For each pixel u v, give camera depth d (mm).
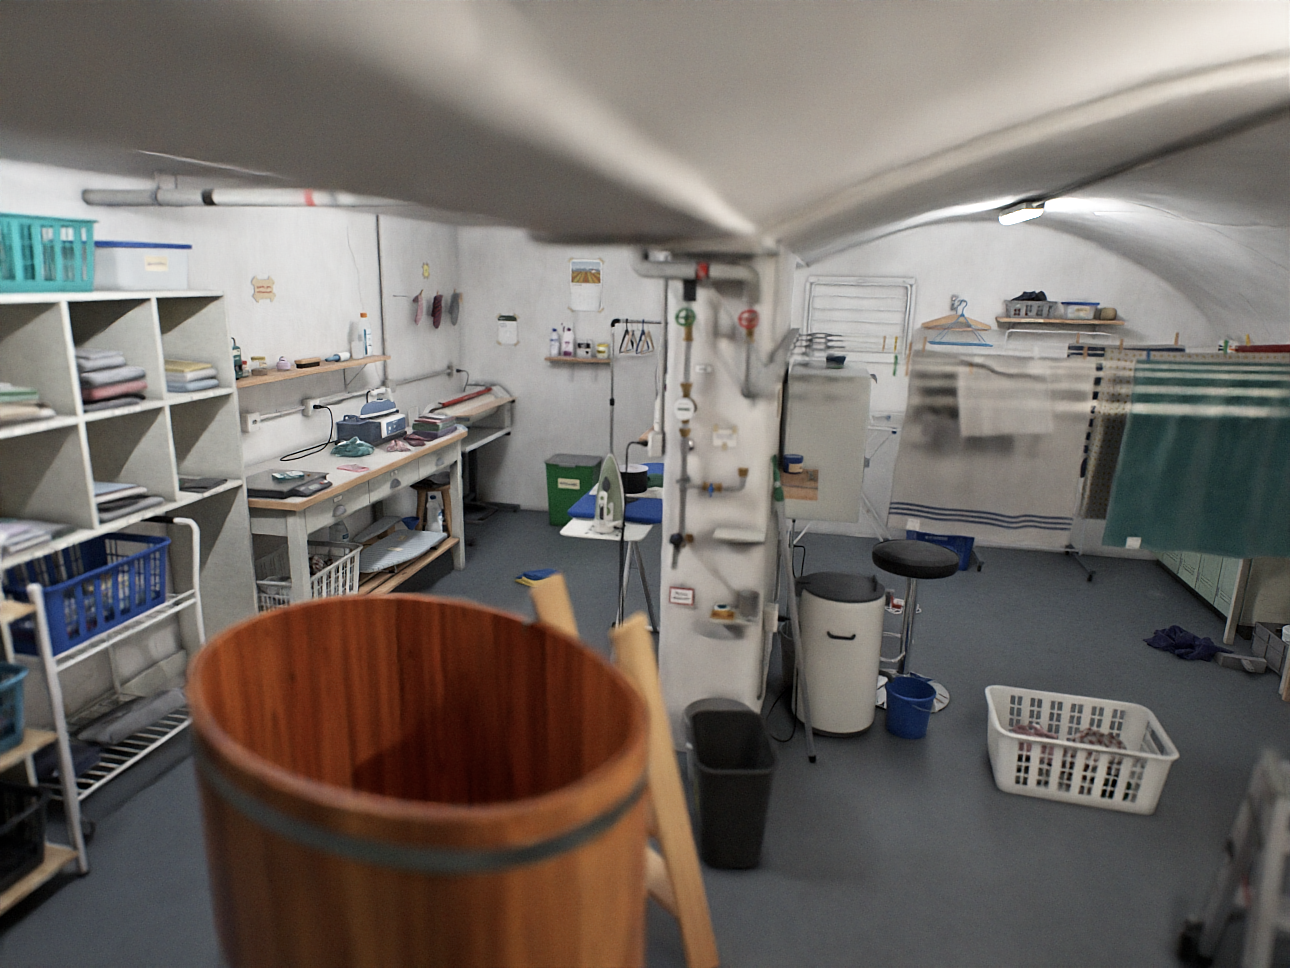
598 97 459
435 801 2309
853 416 3478
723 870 2641
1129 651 4271
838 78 626
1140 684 3922
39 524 2705
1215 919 2207
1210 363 2890
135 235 3306
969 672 4007
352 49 277
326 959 1430
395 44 272
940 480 3160
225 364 3319
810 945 2352
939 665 4073
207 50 279
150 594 2968
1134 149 2357
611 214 1012
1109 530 3085
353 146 485
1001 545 5567
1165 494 3007
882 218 3074
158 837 2740
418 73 308
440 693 2220
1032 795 3053
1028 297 5307
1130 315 5371
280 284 4212
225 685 1930
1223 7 901
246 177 677
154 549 2933
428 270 5763
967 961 2308
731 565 3073
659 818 1993
